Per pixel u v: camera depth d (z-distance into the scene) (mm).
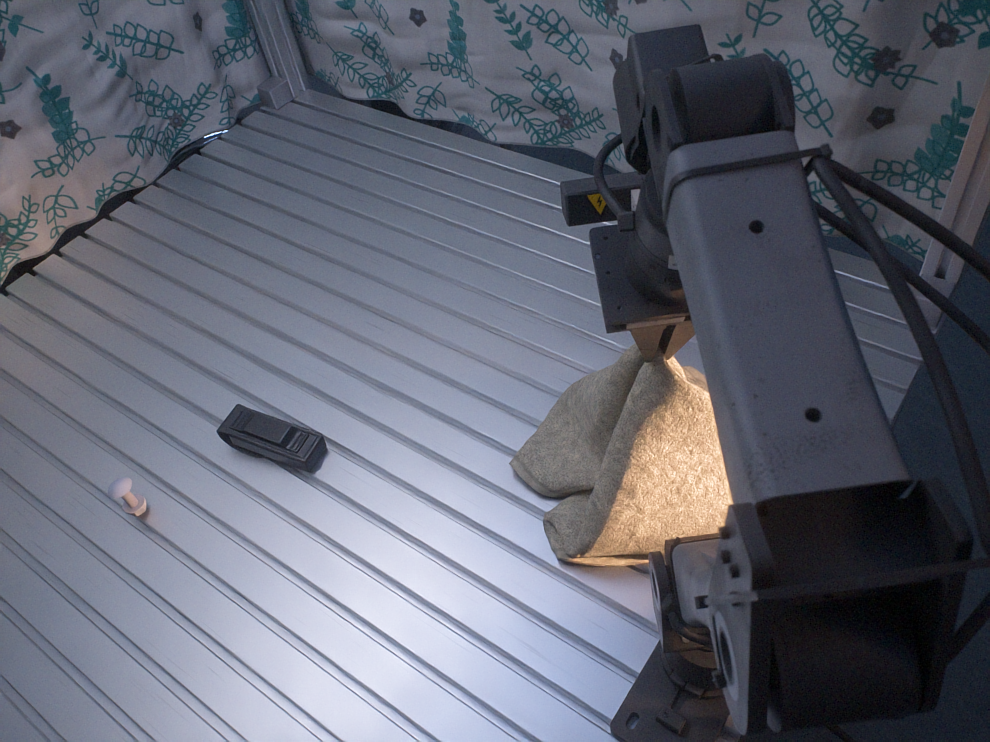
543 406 894
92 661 760
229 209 1207
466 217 1127
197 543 831
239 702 718
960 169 805
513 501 833
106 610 793
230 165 1297
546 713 680
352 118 1335
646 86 427
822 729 1355
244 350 1009
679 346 635
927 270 903
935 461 1658
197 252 1148
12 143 1117
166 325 1055
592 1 1004
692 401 659
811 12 857
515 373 935
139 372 1013
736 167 370
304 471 876
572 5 1031
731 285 352
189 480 886
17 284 1150
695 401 659
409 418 905
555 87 1135
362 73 1330
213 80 1304
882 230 991
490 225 1110
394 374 951
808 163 382
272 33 1311
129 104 1212
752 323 343
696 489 713
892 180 939
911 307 323
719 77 391
